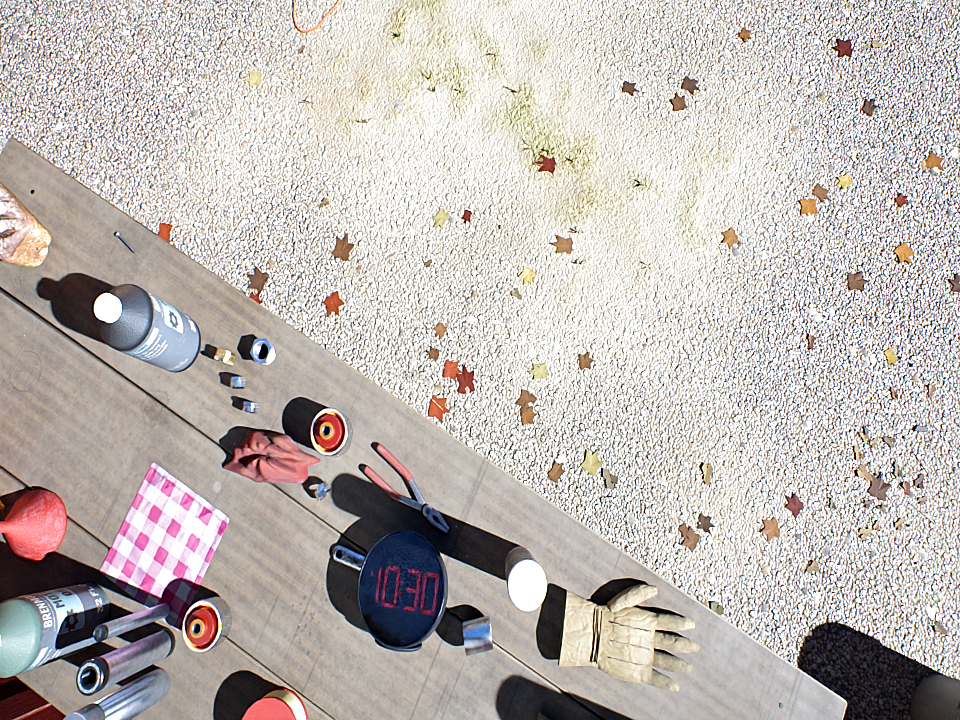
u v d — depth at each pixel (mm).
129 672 840
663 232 1985
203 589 971
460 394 1907
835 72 2070
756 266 1960
